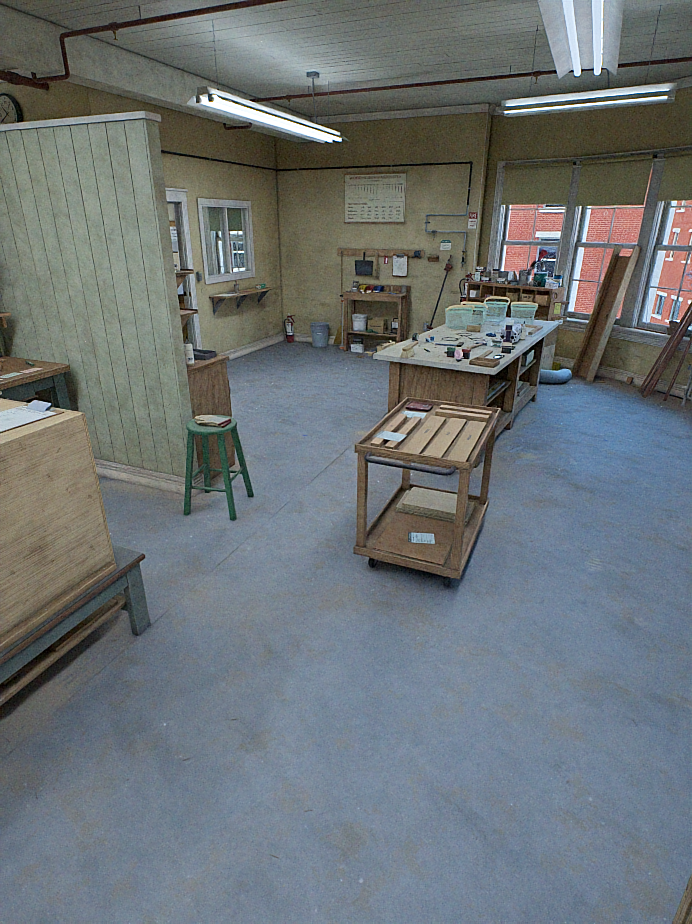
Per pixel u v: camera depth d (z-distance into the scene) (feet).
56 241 11.766
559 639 8.532
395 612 9.118
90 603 7.548
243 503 12.644
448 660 8.121
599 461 14.882
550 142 22.171
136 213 10.687
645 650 8.314
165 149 19.925
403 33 13.978
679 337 19.385
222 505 12.554
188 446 11.615
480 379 13.533
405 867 5.516
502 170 23.480
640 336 21.297
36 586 6.838
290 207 27.208
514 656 8.197
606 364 22.870
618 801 6.146
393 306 26.989
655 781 6.366
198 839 5.764
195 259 22.416
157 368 11.963
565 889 5.335
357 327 27.115
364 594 9.558
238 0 11.906
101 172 10.655
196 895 5.285
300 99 21.516
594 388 21.419
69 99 16.993
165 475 13.078
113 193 10.725
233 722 7.112
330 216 26.569
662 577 10.023
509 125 22.844
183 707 7.331
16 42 12.529
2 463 6.147
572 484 13.575
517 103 14.033
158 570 10.211
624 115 20.066
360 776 6.420
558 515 12.140
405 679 7.783
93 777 6.406
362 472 9.244
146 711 7.270
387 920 5.097
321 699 7.455
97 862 5.556
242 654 8.230
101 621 8.017
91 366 12.757
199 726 7.055
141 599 8.511
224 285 24.492
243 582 9.873
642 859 5.587
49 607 6.971
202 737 6.904
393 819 5.959
